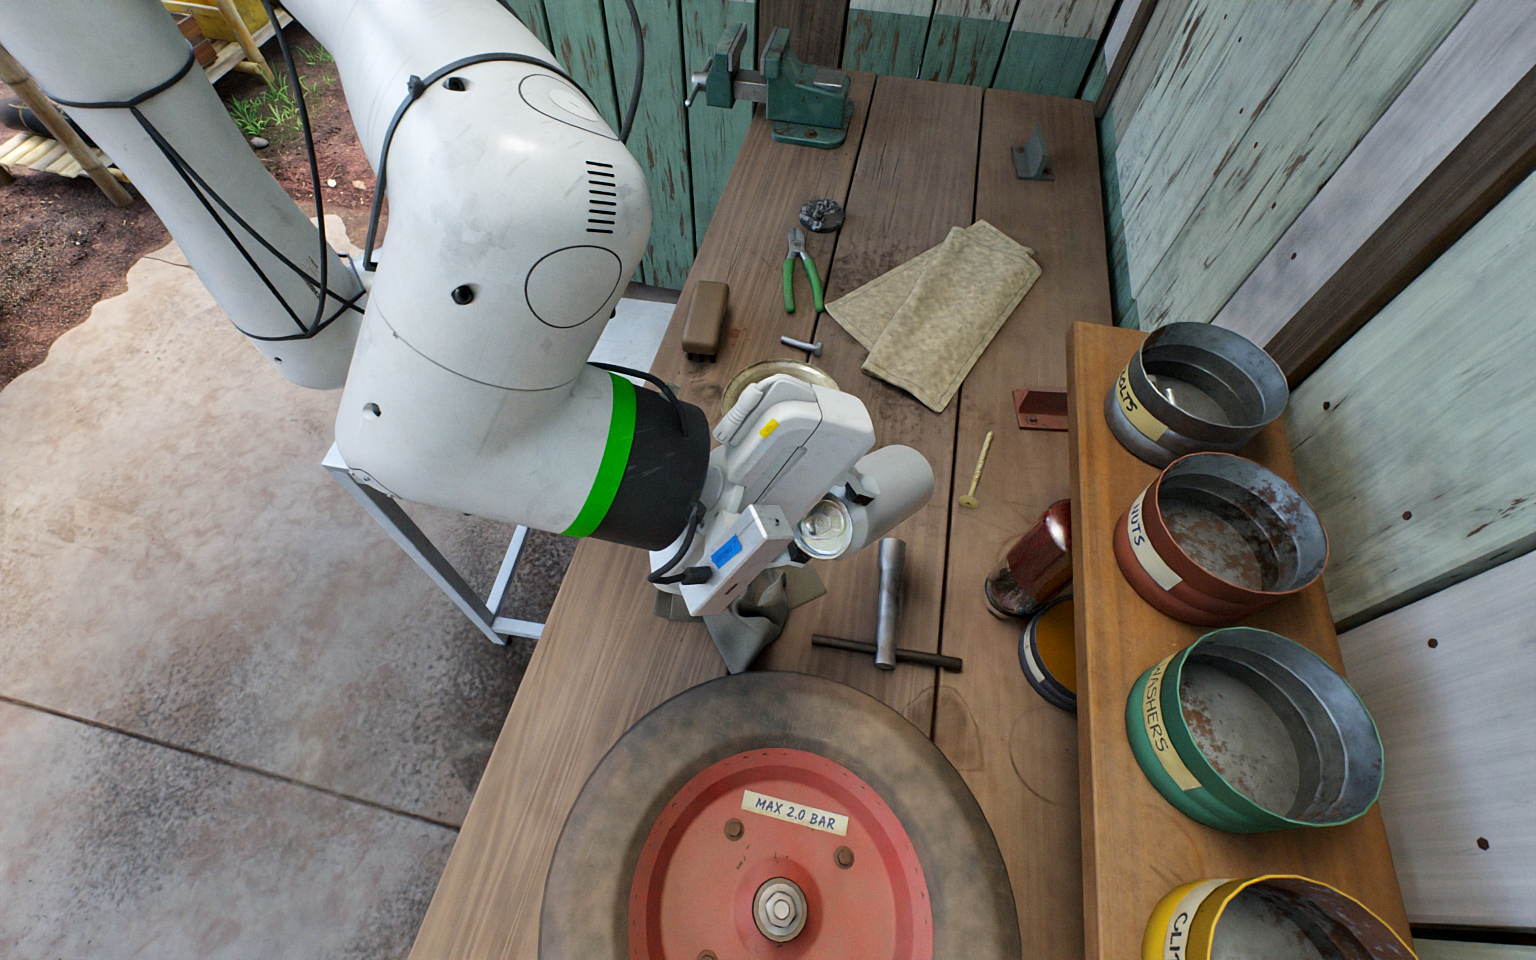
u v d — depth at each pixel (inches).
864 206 42.43
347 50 12.02
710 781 20.87
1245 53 29.52
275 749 56.48
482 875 22.78
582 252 10.53
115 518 68.36
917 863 19.44
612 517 15.14
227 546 66.69
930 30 53.80
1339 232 21.29
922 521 30.21
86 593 63.97
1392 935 12.07
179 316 83.87
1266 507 17.93
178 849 52.50
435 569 46.57
